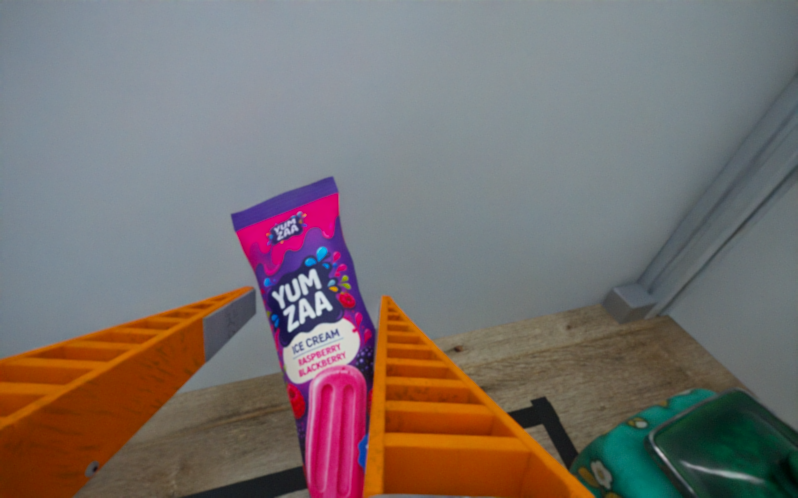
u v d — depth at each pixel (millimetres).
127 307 244
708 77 238
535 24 184
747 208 301
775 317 322
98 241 204
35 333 238
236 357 318
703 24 210
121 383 77
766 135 279
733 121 275
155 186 190
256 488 275
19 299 217
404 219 255
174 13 143
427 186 240
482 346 386
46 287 216
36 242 194
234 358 318
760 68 245
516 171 251
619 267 390
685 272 362
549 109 222
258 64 163
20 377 73
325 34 162
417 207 250
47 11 133
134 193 190
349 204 233
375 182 226
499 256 317
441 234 276
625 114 242
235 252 235
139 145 174
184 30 148
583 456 235
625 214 323
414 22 168
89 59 146
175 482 277
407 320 122
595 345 391
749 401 209
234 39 154
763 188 287
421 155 221
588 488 231
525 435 62
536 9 179
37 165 168
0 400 63
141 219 201
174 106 166
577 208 299
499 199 266
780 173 276
